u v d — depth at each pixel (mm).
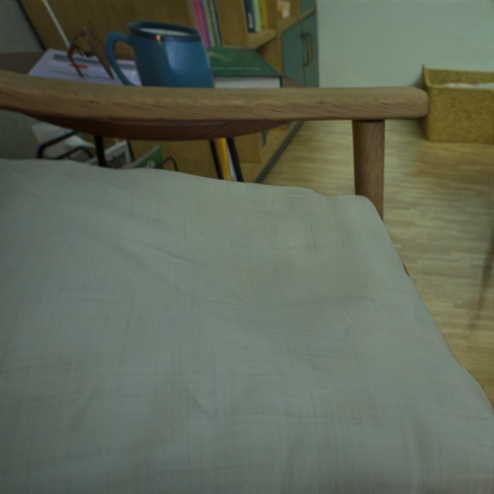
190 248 365
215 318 284
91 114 506
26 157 1120
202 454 230
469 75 2565
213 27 1300
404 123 2616
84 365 230
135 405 228
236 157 768
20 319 239
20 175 362
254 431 239
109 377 228
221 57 804
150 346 246
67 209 323
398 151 2252
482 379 1068
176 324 262
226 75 714
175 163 1180
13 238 283
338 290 368
